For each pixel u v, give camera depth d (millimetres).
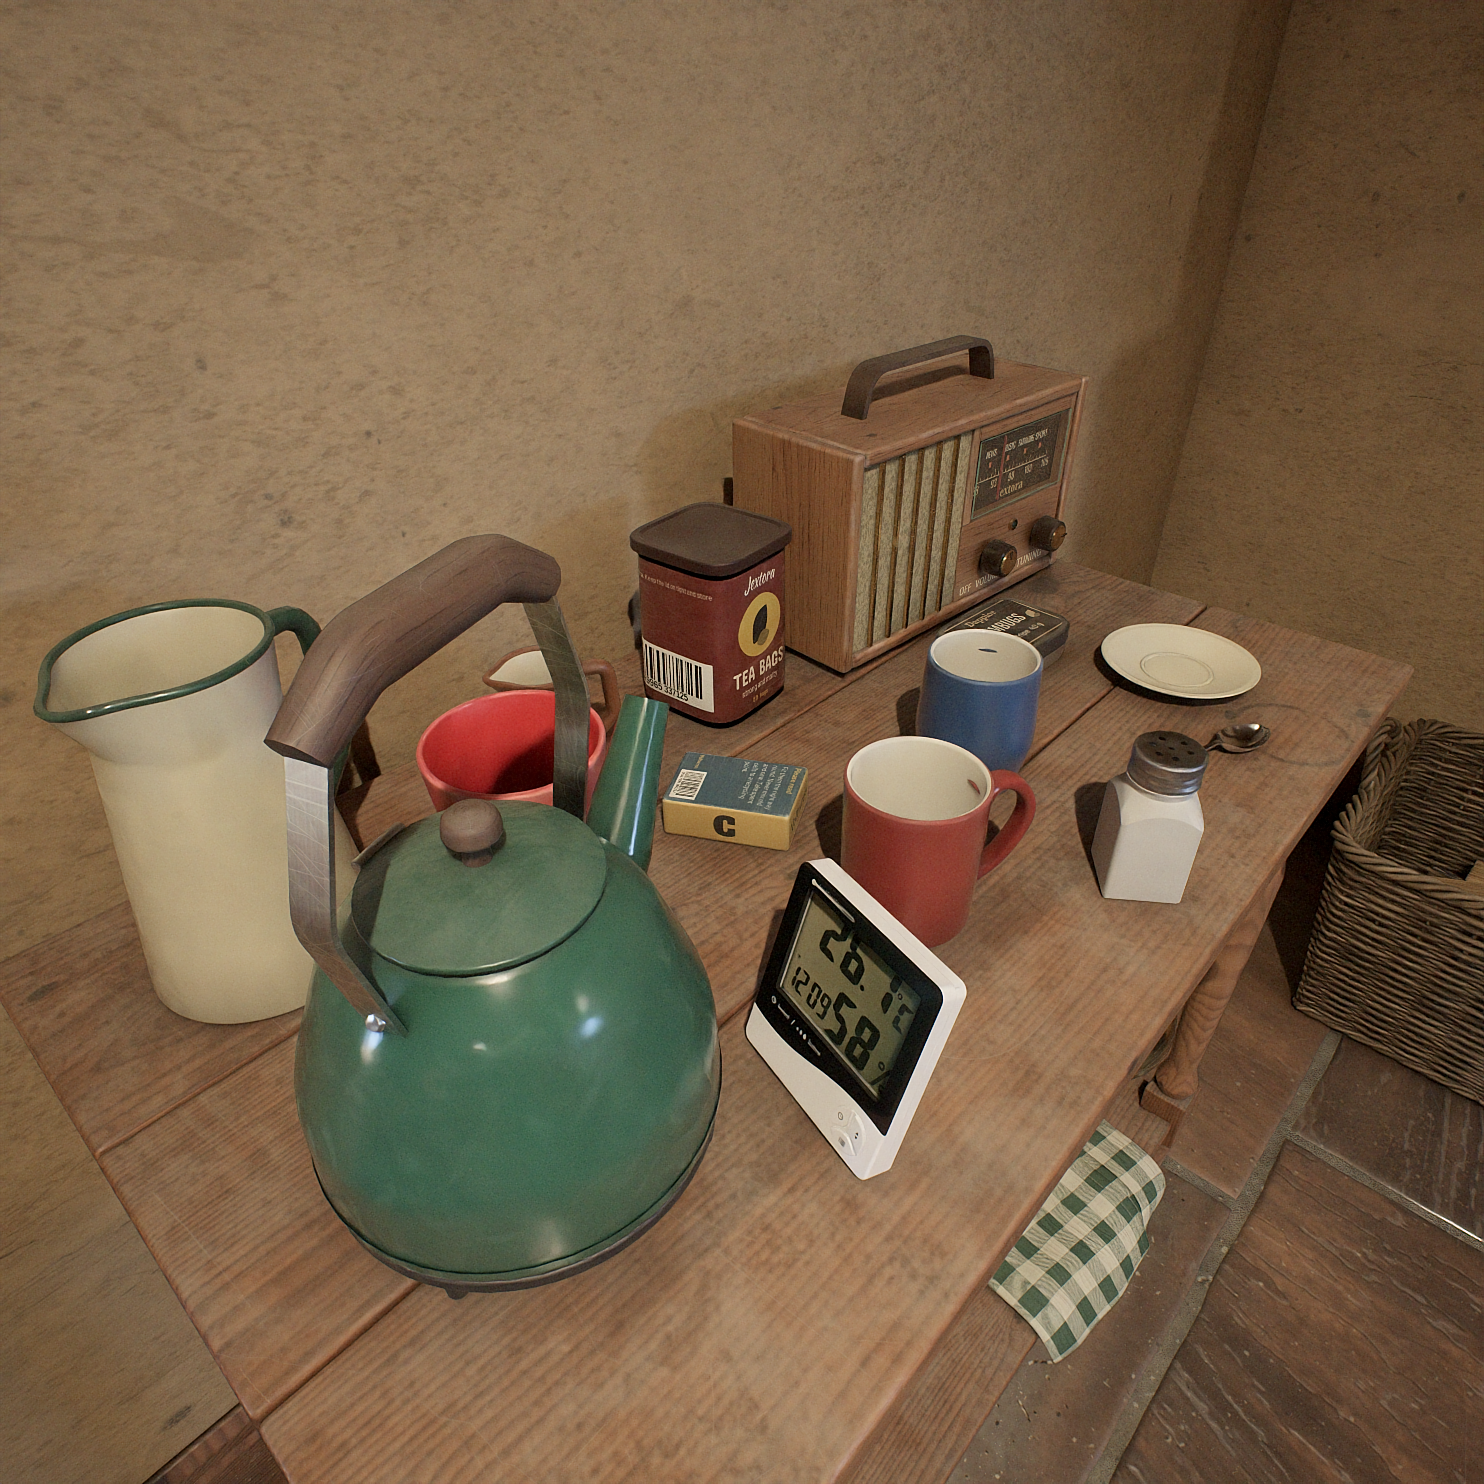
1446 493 1492
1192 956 553
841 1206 434
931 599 847
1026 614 830
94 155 473
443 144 592
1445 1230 1184
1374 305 1455
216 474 568
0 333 472
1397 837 1595
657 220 727
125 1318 748
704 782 641
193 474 559
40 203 465
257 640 498
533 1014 355
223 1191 441
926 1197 437
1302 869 1709
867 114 845
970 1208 432
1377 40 1331
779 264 836
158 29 473
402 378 629
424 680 729
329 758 282
